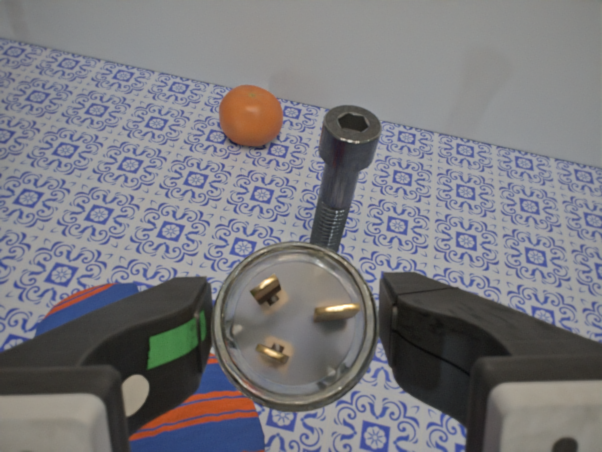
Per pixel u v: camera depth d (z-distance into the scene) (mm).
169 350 103
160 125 514
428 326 103
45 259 399
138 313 103
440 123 546
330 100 552
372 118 338
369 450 333
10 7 545
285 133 527
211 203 455
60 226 421
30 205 431
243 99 473
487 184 511
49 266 395
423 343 105
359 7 468
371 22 476
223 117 479
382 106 544
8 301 373
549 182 524
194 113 532
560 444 54
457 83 506
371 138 324
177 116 526
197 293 114
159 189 459
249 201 461
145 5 511
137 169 471
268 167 492
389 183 497
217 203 456
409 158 524
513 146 549
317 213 396
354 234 450
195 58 546
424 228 464
